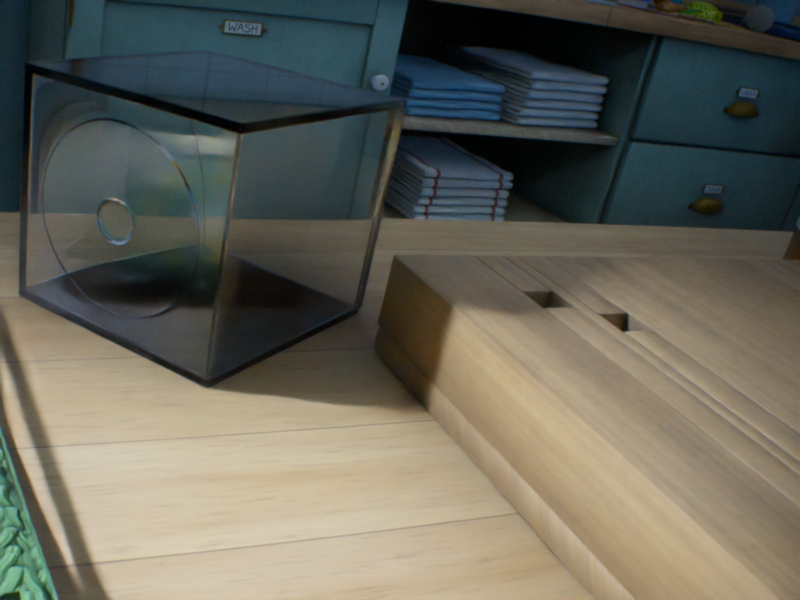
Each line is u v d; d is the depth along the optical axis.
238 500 0.191
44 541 0.170
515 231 0.397
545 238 0.394
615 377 0.198
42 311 0.261
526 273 0.253
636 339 0.220
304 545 0.181
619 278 0.261
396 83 1.710
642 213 1.925
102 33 1.374
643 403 0.188
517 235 0.392
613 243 0.403
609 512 0.170
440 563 0.181
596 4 1.659
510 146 2.196
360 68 1.545
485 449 0.211
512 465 0.201
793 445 0.179
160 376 0.236
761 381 0.207
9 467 0.190
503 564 0.183
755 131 1.909
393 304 0.253
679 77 1.764
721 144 1.896
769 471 0.168
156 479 0.194
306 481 0.201
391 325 0.254
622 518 0.167
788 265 0.302
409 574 0.176
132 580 0.164
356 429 0.225
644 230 0.432
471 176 1.822
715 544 0.145
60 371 0.231
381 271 0.328
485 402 0.210
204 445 0.209
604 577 0.171
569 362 0.202
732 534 0.147
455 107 1.726
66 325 0.255
